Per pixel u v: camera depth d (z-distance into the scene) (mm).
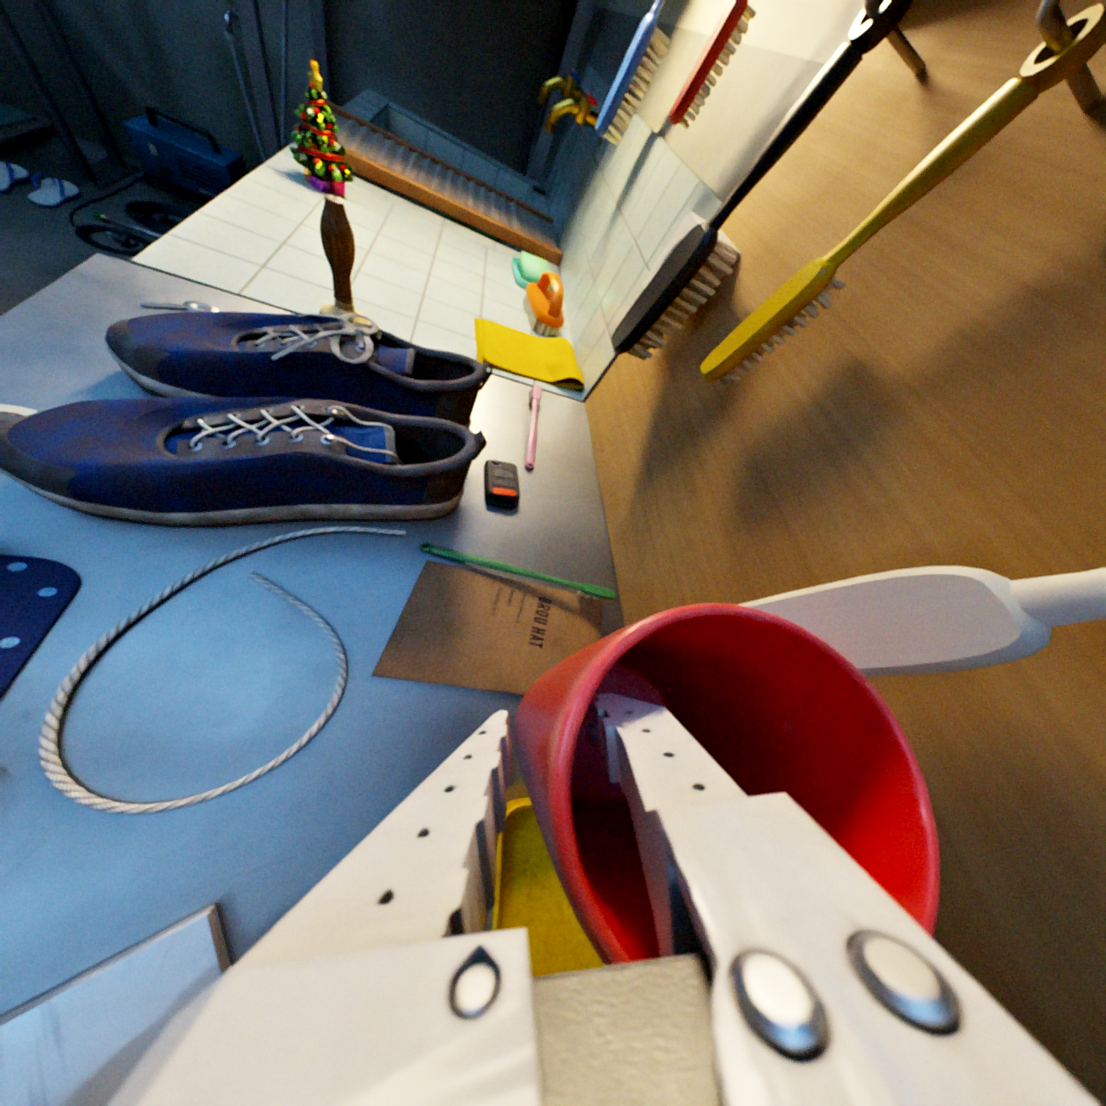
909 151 203
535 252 854
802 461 228
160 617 226
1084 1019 113
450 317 573
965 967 136
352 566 290
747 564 251
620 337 349
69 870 166
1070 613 98
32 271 1140
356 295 506
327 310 357
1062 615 99
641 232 511
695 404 329
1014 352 152
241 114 1504
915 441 177
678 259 291
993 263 163
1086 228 141
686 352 354
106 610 217
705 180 410
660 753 70
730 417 288
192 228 444
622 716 87
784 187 279
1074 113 149
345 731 233
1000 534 147
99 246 1285
